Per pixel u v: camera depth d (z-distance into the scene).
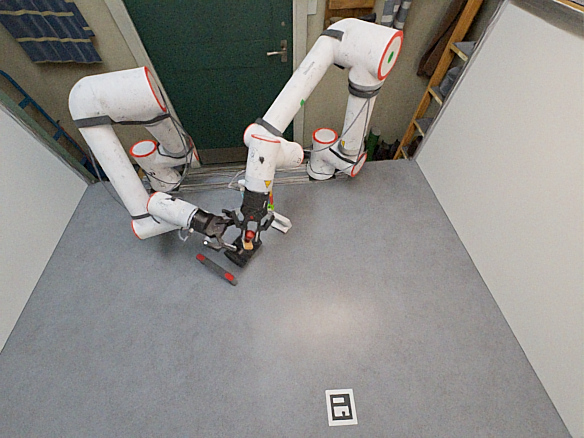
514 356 0.770
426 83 1.885
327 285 0.907
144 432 0.674
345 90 1.865
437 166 1.119
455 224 1.035
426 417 0.687
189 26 1.429
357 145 0.907
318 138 1.017
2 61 1.475
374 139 2.106
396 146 2.334
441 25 1.467
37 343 0.805
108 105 0.602
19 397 0.722
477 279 0.915
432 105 1.999
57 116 1.803
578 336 0.625
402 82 1.857
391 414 0.691
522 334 0.777
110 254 0.990
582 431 0.634
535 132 0.686
